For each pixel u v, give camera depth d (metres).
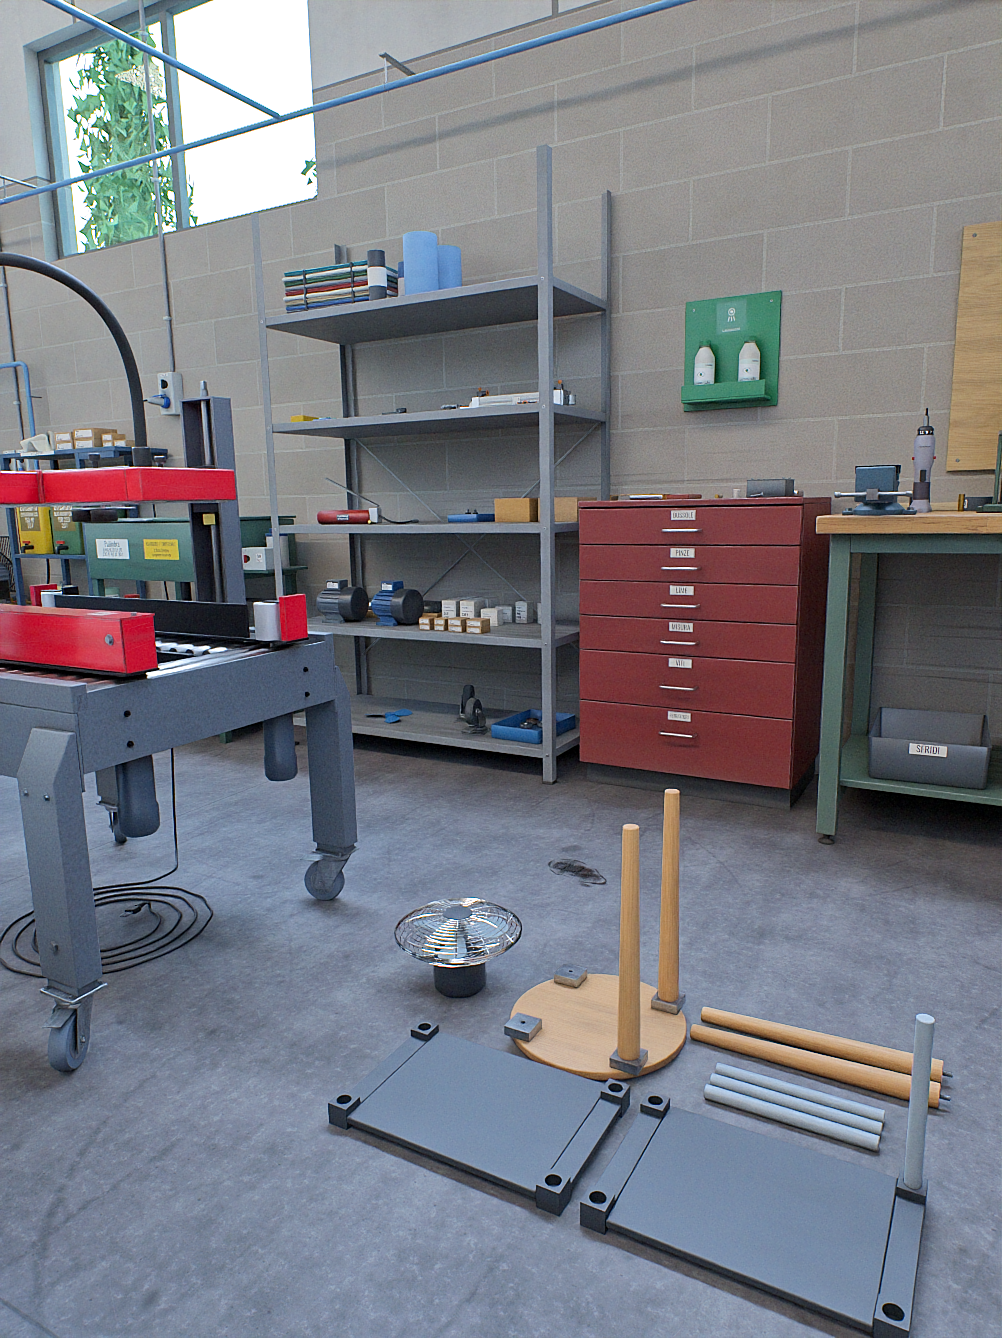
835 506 2.950
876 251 2.764
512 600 3.605
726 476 3.105
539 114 3.205
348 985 1.806
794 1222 1.164
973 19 2.546
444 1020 1.677
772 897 2.168
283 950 1.954
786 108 2.816
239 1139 1.371
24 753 1.507
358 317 3.206
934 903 2.120
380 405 3.751
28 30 4.369
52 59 4.455
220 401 2.108
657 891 2.214
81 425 4.679
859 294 2.807
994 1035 1.598
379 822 2.734
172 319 4.238
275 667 1.876
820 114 2.773
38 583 5.087
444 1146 1.314
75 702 1.475
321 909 2.150
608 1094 1.406
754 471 3.057
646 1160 1.278
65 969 1.528
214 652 1.874
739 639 2.698
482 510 3.600
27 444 4.449
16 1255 1.165
